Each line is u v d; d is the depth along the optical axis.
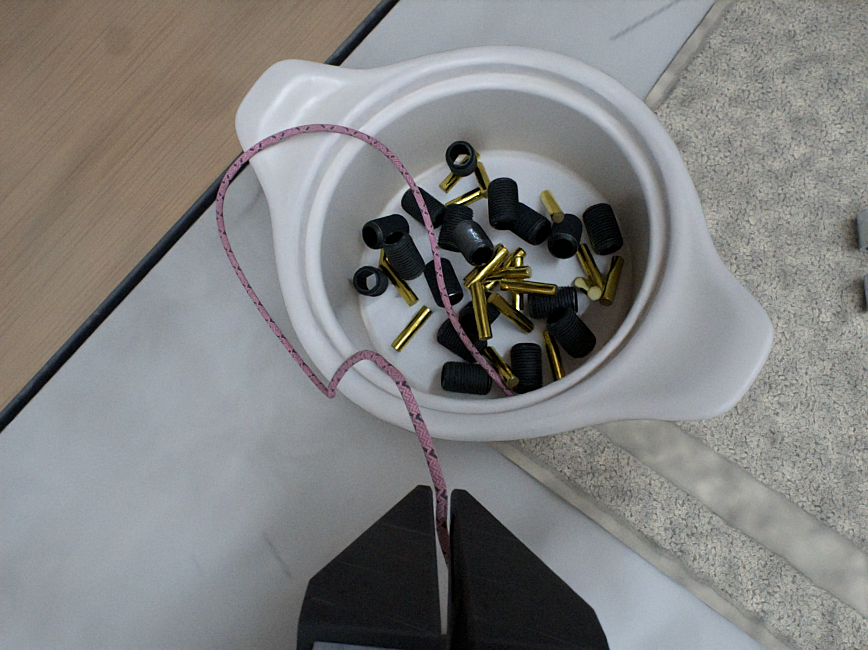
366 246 0.322
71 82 0.383
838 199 0.296
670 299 0.226
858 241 0.291
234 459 0.317
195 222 0.349
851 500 0.269
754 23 0.321
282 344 0.326
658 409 0.211
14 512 0.329
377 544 0.141
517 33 0.345
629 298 0.290
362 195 0.301
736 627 0.268
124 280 0.349
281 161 0.268
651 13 0.335
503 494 0.294
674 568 0.273
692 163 0.310
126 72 0.378
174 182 0.357
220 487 0.315
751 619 0.265
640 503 0.281
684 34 0.330
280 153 0.268
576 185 0.309
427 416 0.232
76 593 0.315
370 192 0.306
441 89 0.275
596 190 0.306
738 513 0.274
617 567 0.280
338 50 0.360
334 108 0.272
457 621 0.136
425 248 0.317
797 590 0.265
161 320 0.340
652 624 0.273
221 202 0.278
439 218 0.314
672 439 0.285
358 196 0.298
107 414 0.333
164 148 0.363
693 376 0.210
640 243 0.267
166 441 0.325
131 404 0.332
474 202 0.317
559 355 0.284
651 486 0.282
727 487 0.277
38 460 0.333
